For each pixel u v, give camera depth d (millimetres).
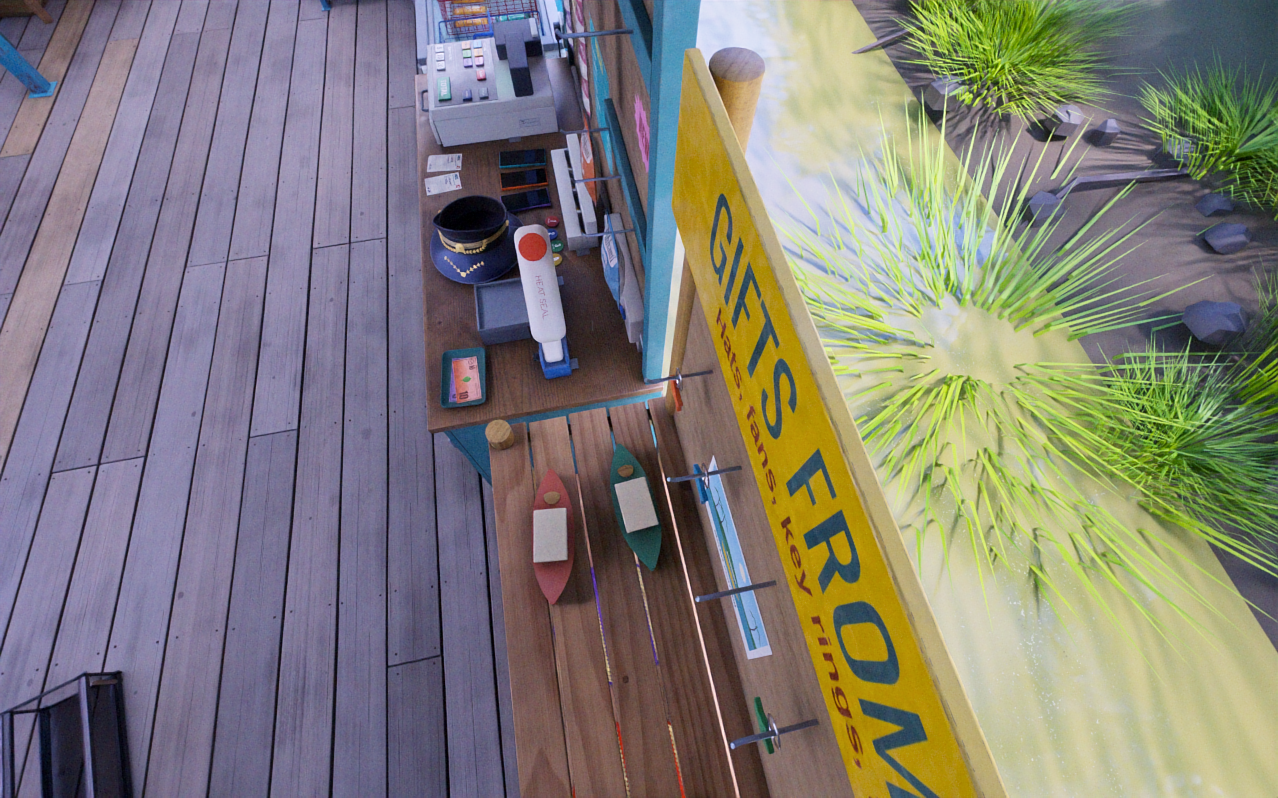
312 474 2215
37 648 1922
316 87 3276
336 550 2083
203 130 3100
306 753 1794
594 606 854
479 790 1755
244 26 3538
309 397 2368
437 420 1378
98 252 2706
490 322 1433
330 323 2537
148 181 2922
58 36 3468
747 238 359
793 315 314
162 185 2910
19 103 3186
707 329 620
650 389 1426
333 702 1864
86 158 2992
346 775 1769
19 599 1993
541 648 827
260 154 3023
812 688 478
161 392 2368
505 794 1759
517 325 1423
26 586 2013
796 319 313
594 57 1392
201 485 2190
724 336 458
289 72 3338
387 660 1928
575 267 1598
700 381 709
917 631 241
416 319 2551
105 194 2877
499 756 1796
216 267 2672
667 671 816
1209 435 2652
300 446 2268
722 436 642
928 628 241
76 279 2632
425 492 2185
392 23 3570
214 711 1844
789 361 325
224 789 1749
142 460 2231
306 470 2222
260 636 1947
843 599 310
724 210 397
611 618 847
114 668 1898
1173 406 2743
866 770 322
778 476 384
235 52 3418
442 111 1703
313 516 2139
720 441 657
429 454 2257
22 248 2712
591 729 782
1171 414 2684
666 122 716
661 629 841
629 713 791
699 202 460
